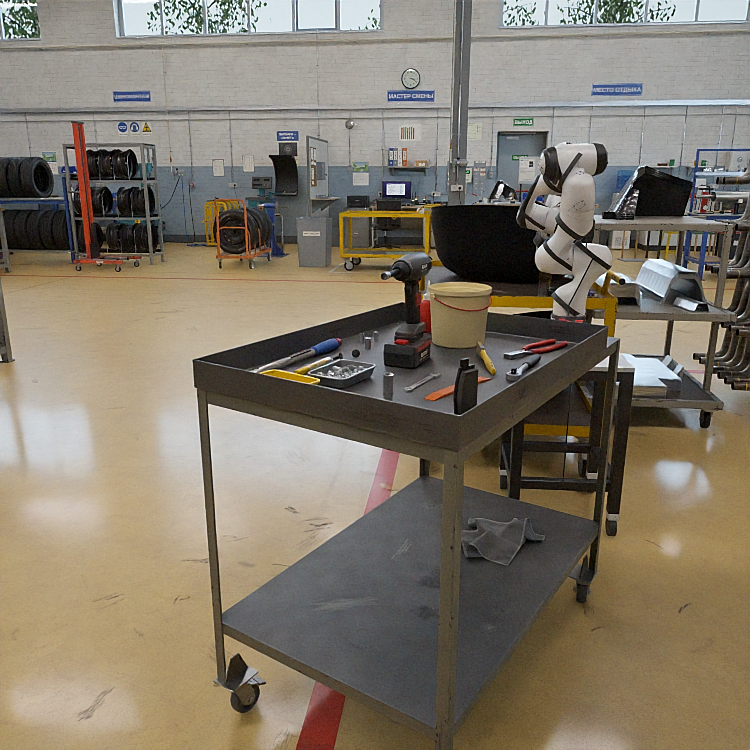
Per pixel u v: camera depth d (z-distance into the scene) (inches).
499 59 471.53
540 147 495.14
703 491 109.82
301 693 66.72
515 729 62.38
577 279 92.00
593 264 90.74
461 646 57.36
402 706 50.85
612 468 93.28
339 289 308.56
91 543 94.06
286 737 61.47
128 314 251.73
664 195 153.58
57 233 393.15
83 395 158.01
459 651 56.76
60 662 70.96
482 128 484.93
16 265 392.10
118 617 78.23
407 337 60.48
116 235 393.33
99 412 146.57
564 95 472.61
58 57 507.96
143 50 499.10
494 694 66.61
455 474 42.85
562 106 472.62
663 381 140.31
